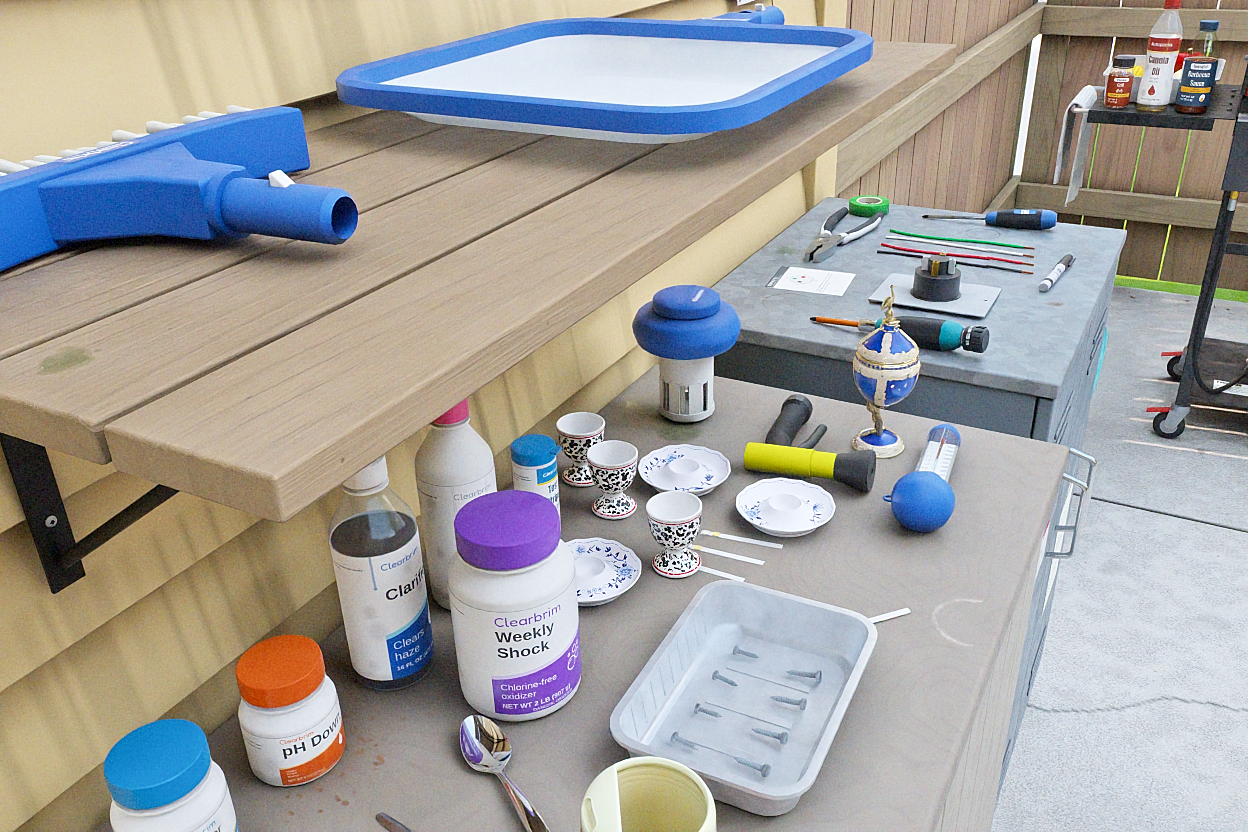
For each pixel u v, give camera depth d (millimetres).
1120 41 3584
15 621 694
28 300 503
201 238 555
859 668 808
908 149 2607
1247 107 2494
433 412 421
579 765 784
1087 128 2889
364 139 776
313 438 374
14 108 625
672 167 681
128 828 654
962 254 1599
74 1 653
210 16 736
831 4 1740
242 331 462
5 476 667
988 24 3111
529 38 987
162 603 806
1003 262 1575
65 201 549
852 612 867
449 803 756
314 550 932
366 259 541
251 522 851
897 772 769
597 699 844
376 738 815
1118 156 3731
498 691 807
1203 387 2789
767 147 719
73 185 546
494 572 768
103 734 770
